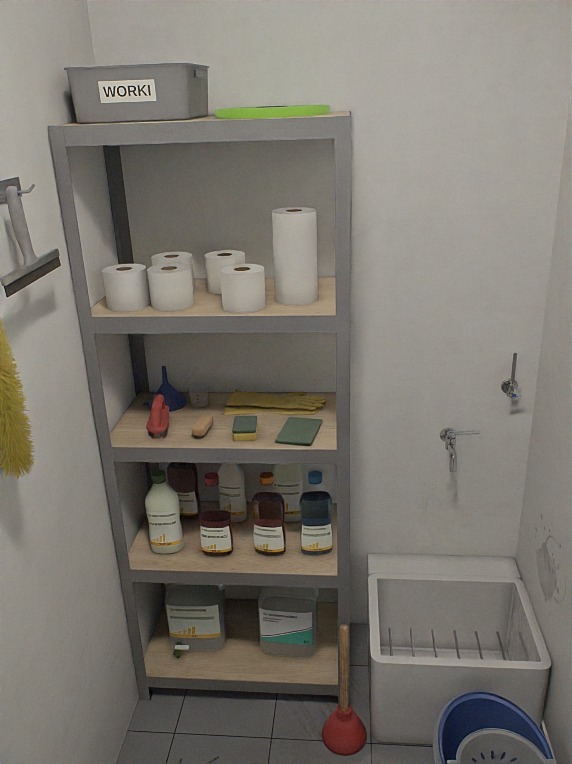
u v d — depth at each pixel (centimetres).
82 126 153.3
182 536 208.8
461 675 190.6
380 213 192.2
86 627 178.5
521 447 216.7
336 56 177.5
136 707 219.1
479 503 226.0
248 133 150.8
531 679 189.0
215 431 192.0
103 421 182.4
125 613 209.3
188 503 221.1
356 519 232.7
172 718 214.7
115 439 189.6
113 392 198.3
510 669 188.2
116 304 174.1
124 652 208.5
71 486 168.7
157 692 224.3
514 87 176.7
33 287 148.2
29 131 146.2
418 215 191.5
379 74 178.3
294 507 218.4
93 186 182.5
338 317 165.4
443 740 180.7
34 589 149.1
